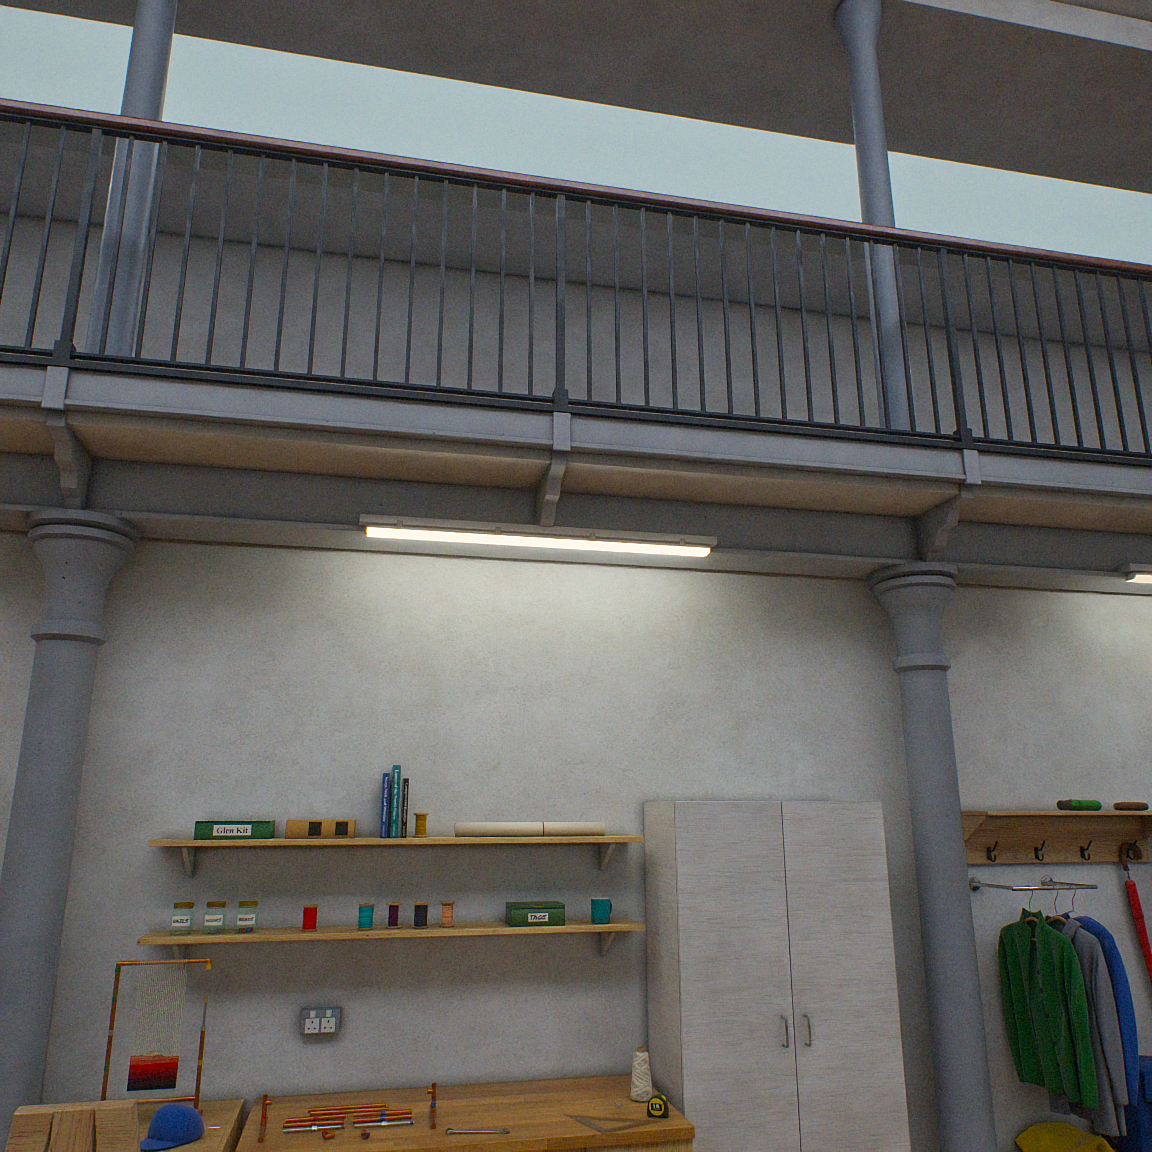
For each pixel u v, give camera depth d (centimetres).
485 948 377.9
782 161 675.2
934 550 422.7
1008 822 440.7
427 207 692.7
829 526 424.1
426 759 391.5
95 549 349.9
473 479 384.1
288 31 536.6
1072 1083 370.3
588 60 557.7
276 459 362.0
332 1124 316.3
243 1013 353.3
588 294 383.1
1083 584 462.8
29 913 318.4
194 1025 348.8
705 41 544.1
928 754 409.2
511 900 384.8
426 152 665.3
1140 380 902.0
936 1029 386.0
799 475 387.3
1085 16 546.1
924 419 834.9
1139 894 448.5
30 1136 100.4
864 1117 349.7
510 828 378.2
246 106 621.7
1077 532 453.4
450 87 605.8
